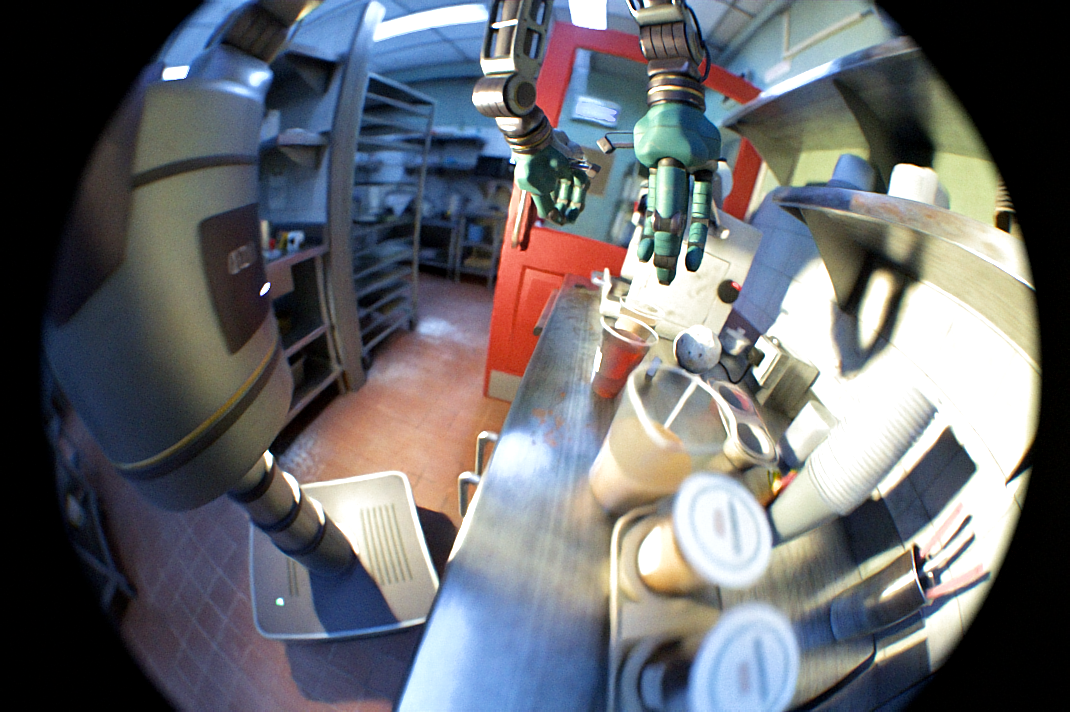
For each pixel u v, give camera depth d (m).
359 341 1.454
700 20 0.609
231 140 0.084
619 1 0.681
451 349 2.041
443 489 1.147
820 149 0.381
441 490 1.140
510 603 0.188
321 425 1.212
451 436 1.403
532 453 0.335
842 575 0.186
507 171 2.536
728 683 0.060
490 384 1.628
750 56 0.569
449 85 2.216
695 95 0.201
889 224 0.124
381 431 1.309
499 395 1.665
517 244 1.158
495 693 0.116
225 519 0.599
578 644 0.162
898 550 0.120
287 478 0.419
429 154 2.667
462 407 1.590
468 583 0.196
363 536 0.653
